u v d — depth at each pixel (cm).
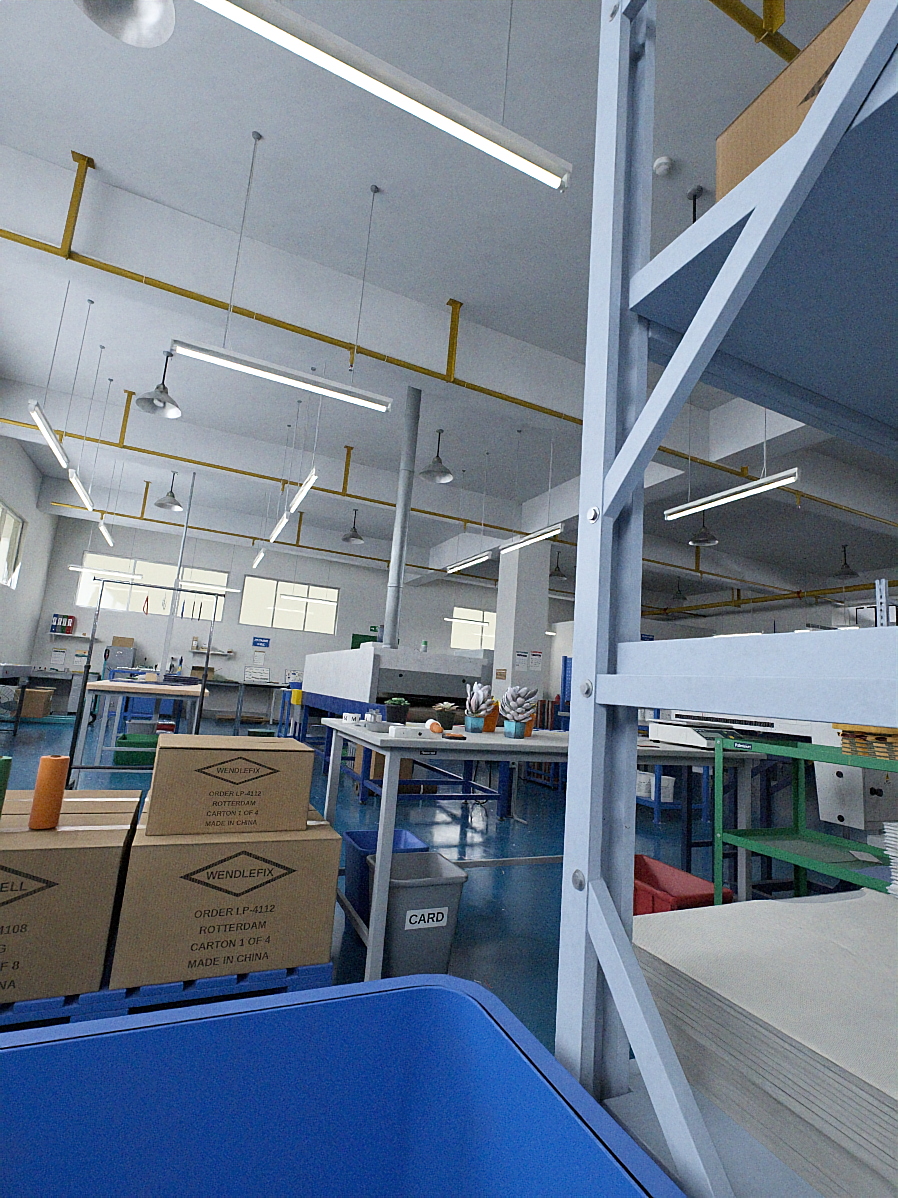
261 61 293.0
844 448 657.7
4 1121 42.7
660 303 64.9
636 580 62.9
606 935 52.8
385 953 187.4
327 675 622.1
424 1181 54.1
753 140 73.4
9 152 353.0
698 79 285.2
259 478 758.2
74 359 597.6
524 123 314.0
